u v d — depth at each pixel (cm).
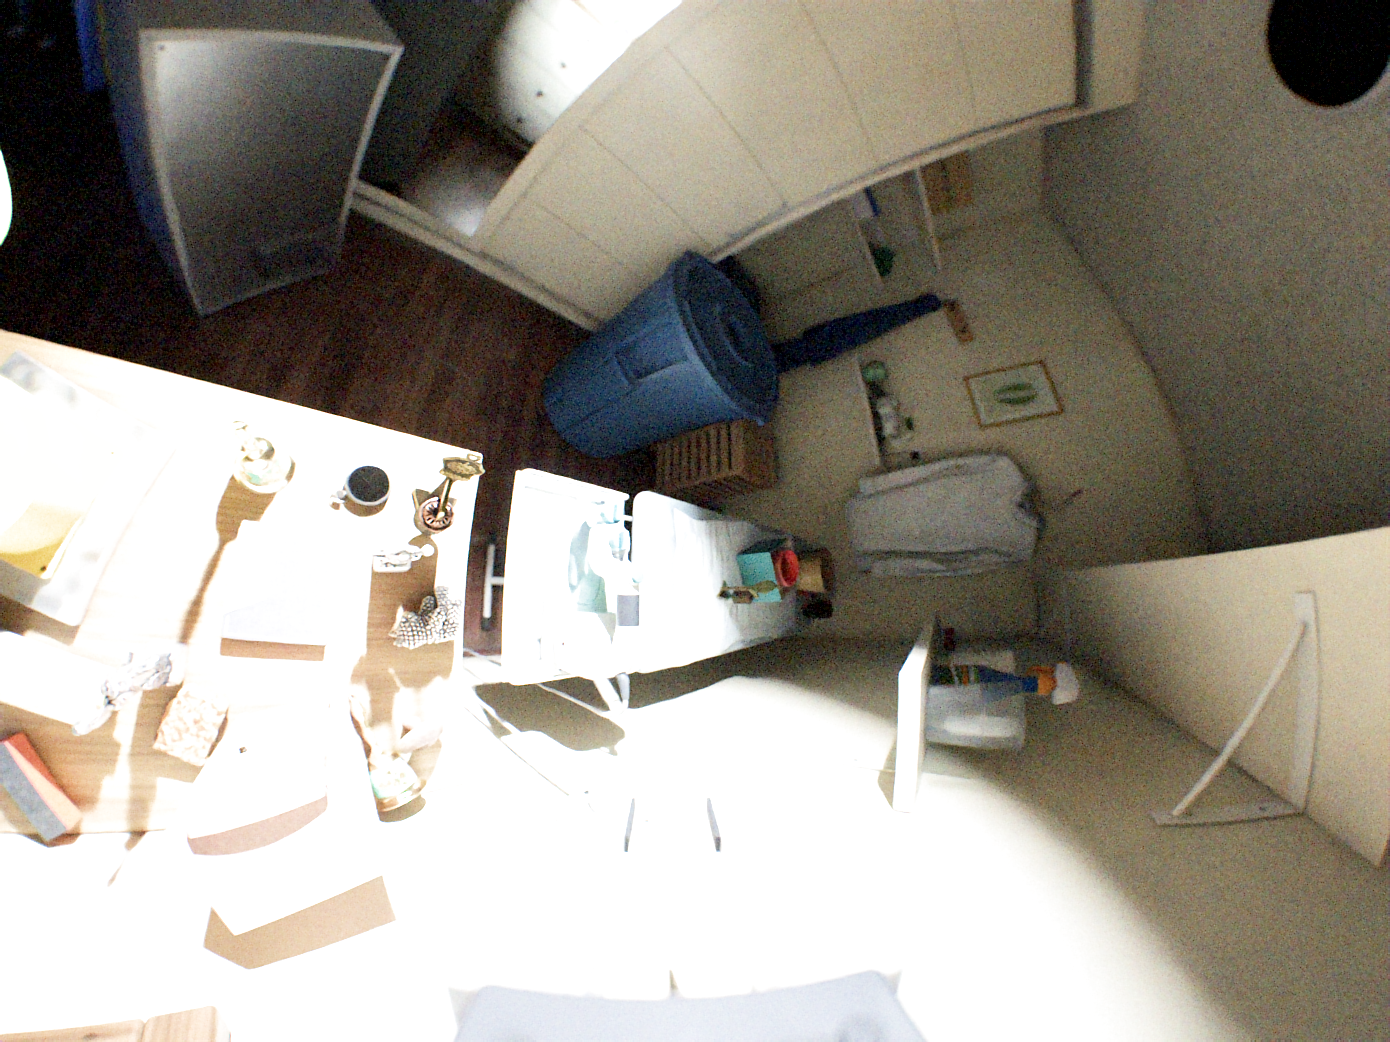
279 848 7.9
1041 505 105.6
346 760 14.4
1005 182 103.4
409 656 30.3
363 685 25.9
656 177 89.4
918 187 103.5
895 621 140.9
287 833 8.5
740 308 124.2
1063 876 13.1
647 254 123.8
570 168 82.7
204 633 15.5
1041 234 111.3
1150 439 84.9
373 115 35.5
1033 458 115.0
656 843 22.5
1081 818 18.2
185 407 15.0
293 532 22.5
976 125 57.5
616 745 47.6
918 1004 7.7
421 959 9.3
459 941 11.5
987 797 26.1
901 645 123.9
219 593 17.1
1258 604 14.8
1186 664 25.3
